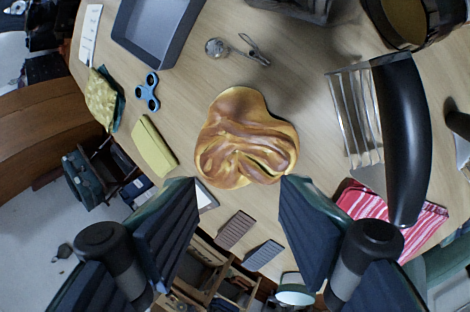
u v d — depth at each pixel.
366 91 0.152
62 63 1.720
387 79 0.054
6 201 0.627
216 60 0.193
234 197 0.297
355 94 0.159
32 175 0.956
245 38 0.182
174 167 0.307
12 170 0.667
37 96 1.034
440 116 0.111
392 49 0.117
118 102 0.316
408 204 0.064
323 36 0.147
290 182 0.064
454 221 0.126
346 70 0.098
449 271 0.236
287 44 0.167
